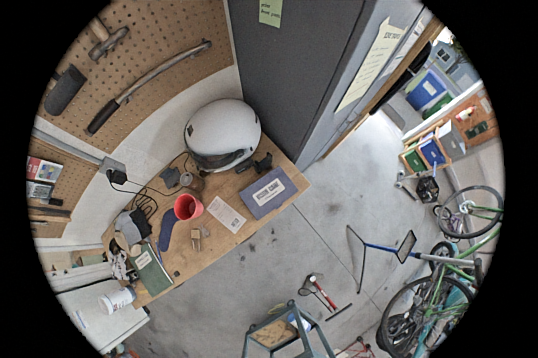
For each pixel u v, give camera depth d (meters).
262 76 0.378
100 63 0.111
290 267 1.289
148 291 0.419
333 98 0.262
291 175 0.600
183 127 0.519
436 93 1.250
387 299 1.093
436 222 1.337
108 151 0.292
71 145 0.168
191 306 1.130
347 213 1.429
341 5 0.083
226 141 0.405
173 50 0.227
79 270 0.485
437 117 0.928
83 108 0.143
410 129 1.806
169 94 0.336
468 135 0.587
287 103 0.390
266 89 0.418
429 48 0.180
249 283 1.242
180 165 0.612
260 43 0.265
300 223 1.408
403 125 1.804
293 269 1.283
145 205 0.559
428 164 1.191
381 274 1.210
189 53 0.242
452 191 1.061
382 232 1.356
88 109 0.158
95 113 0.183
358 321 1.042
